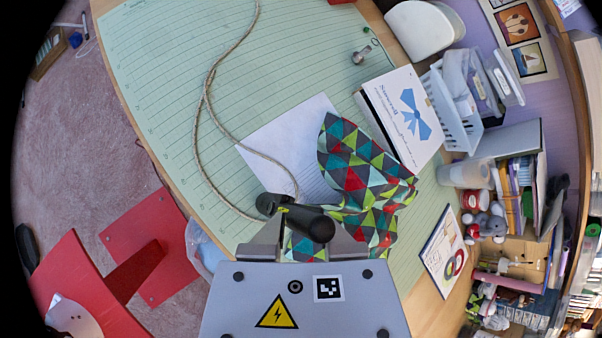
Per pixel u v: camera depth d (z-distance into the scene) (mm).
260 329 77
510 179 497
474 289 691
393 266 465
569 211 493
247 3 318
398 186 381
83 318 168
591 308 298
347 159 354
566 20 203
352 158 358
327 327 81
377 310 88
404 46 521
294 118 362
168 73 258
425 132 470
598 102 166
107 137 672
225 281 95
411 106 450
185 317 810
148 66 239
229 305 84
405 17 452
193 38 274
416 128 452
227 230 301
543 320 469
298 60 369
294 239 346
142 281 488
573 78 229
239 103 316
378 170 355
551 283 473
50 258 156
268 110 340
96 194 638
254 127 328
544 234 442
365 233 403
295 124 362
